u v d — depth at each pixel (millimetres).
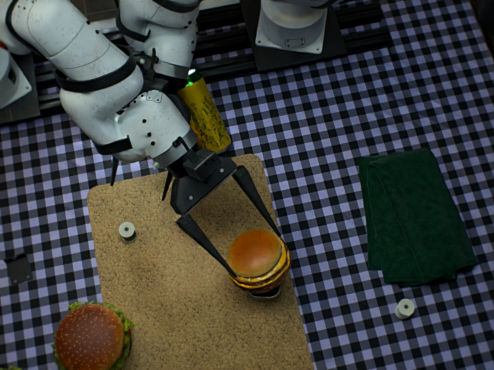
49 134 1459
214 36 1503
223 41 1499
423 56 1519
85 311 1249
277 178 1423
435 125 1462
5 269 1361
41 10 1020
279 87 1495
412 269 1333
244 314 1325
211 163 1125
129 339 1253
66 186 1419
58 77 1106
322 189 1415
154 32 1270
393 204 1362
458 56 1519
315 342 1310
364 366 1294
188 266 1358
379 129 1460
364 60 1517
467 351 1302
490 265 1359
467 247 1350
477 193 1410
